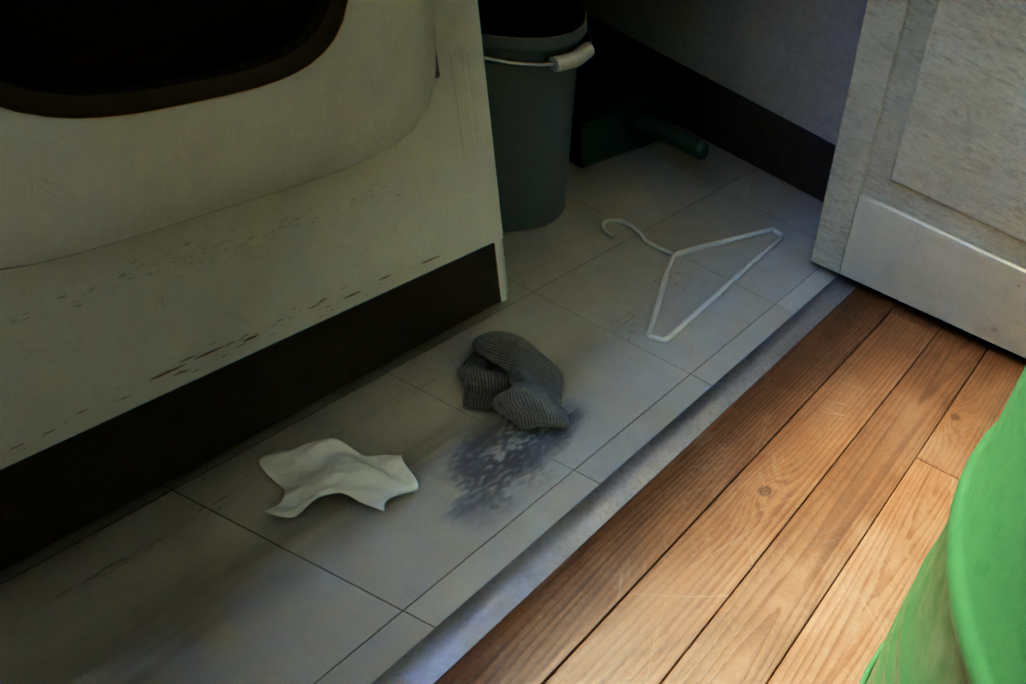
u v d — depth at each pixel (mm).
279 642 617
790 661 764
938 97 1012
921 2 948
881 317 1207
